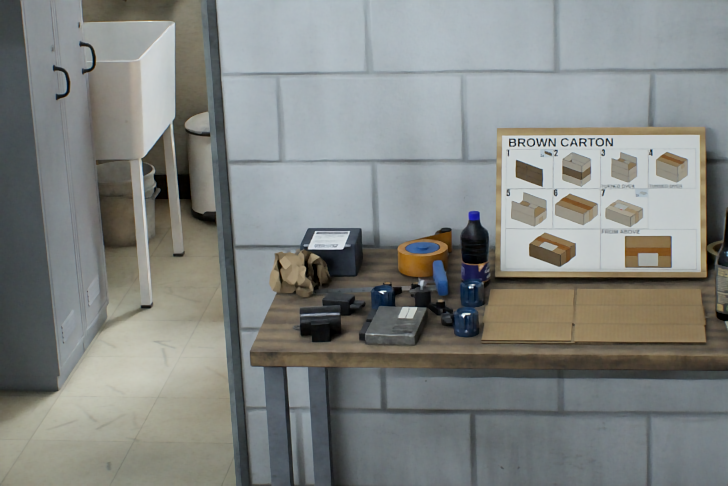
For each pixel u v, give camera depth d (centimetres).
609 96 415.6
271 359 379.0
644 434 441.5
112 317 636.8
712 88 412.3
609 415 441.2
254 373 448.2
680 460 442.7
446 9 413.4
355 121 424.4
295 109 425.1
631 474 445.4
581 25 411.0
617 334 376.9
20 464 534.4
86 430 553.9
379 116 423.3
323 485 446.9
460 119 421.3
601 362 370.8
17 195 560.9
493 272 414.3
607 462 445.1
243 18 419.4
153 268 679.7
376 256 426.8
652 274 404.4
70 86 589.9
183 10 727.2
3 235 565.8
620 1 408.3
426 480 452.3
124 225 700.0
